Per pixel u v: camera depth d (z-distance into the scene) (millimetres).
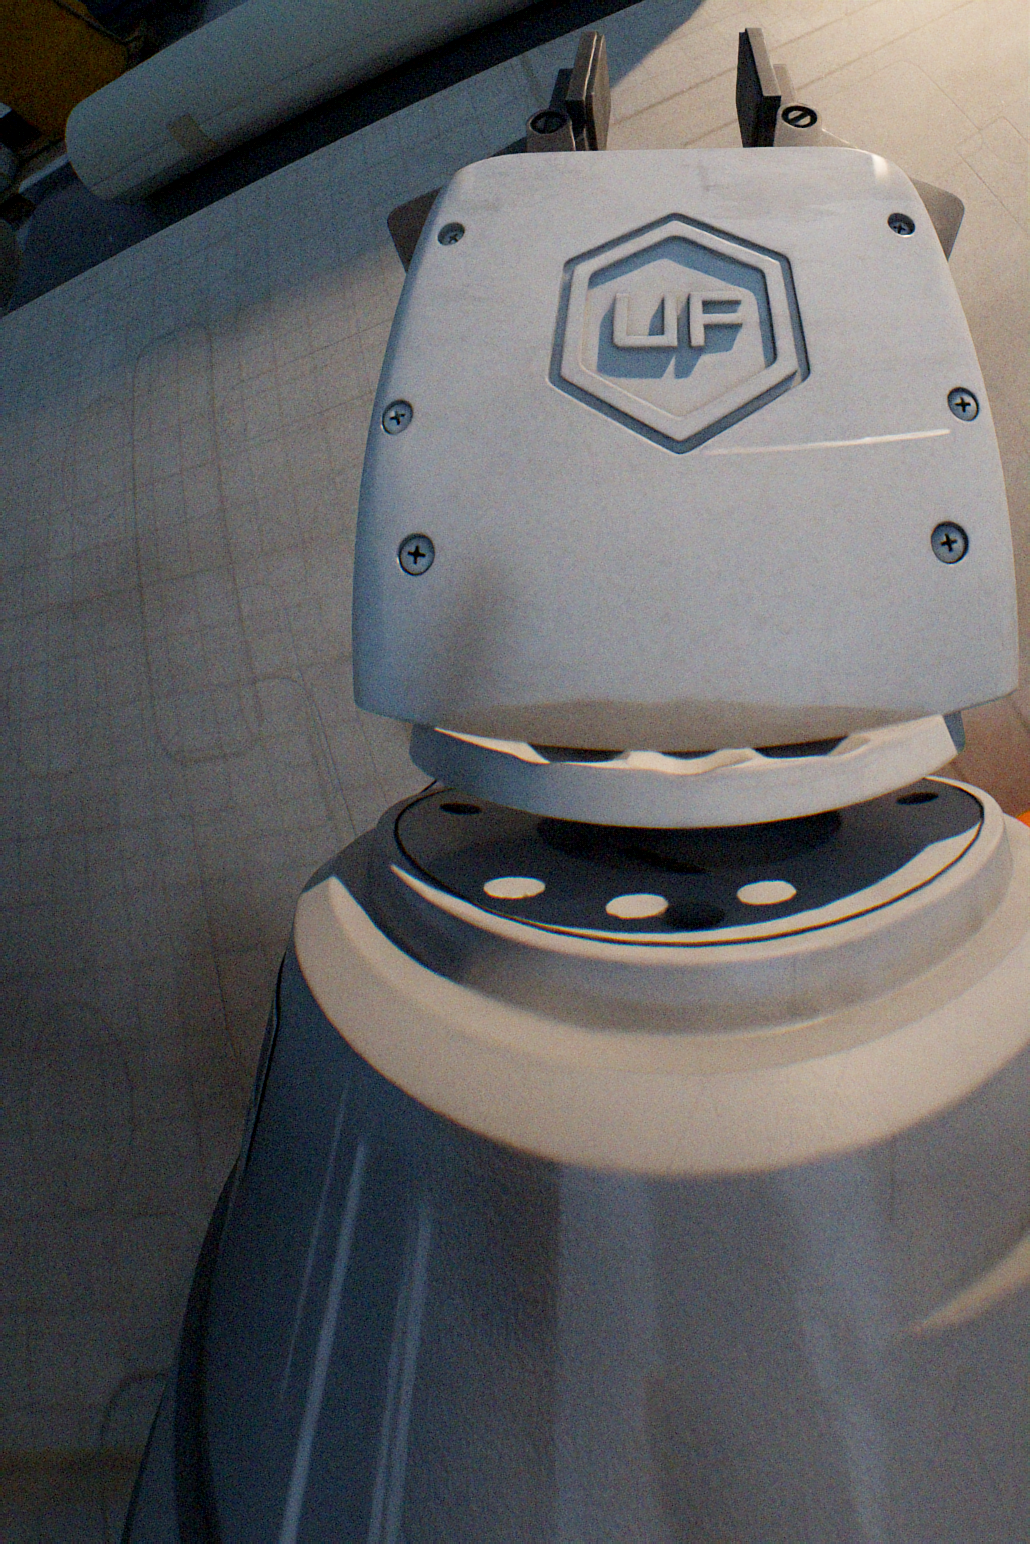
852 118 548
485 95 621
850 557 51
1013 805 181
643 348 76
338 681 266
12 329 462
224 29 565
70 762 183
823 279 85
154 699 233
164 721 223
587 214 97
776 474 60
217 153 610
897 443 63
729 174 105
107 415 399
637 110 584
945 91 554
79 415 396
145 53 2131
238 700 245
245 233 536
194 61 547
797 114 144
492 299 83
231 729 229
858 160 108
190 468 371
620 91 603
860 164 107
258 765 214
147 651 258
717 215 96
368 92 697
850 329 77
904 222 97
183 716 229
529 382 71
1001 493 57
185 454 379
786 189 101
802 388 70
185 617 283
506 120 596
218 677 255
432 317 81
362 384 427
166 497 351
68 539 310
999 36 591
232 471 372
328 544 337
